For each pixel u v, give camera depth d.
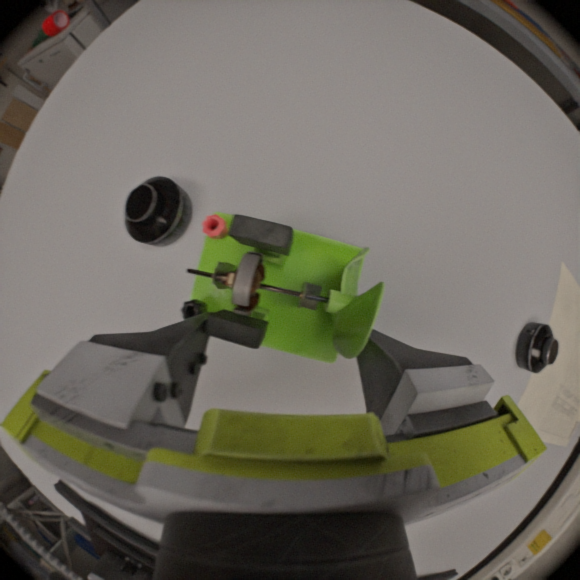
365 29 0.155
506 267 0.163
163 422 0.064
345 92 0.161
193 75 0.161
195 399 0.171
